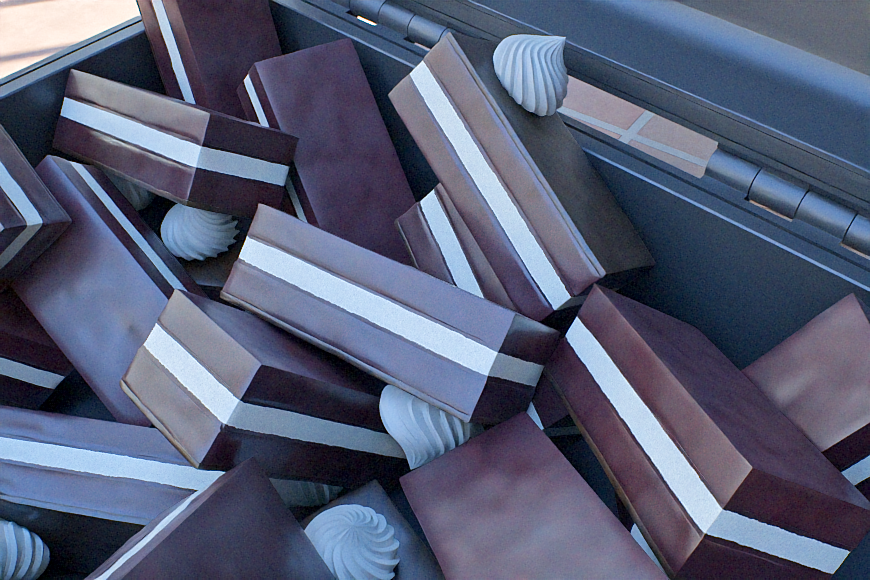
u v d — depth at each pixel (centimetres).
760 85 38.4
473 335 31.2
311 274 34.4
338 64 44.2
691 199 37.4
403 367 32.1
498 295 37.7
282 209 48.1
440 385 31.4
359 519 31.3
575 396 32.6
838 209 35.5
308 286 34.4
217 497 26.1
